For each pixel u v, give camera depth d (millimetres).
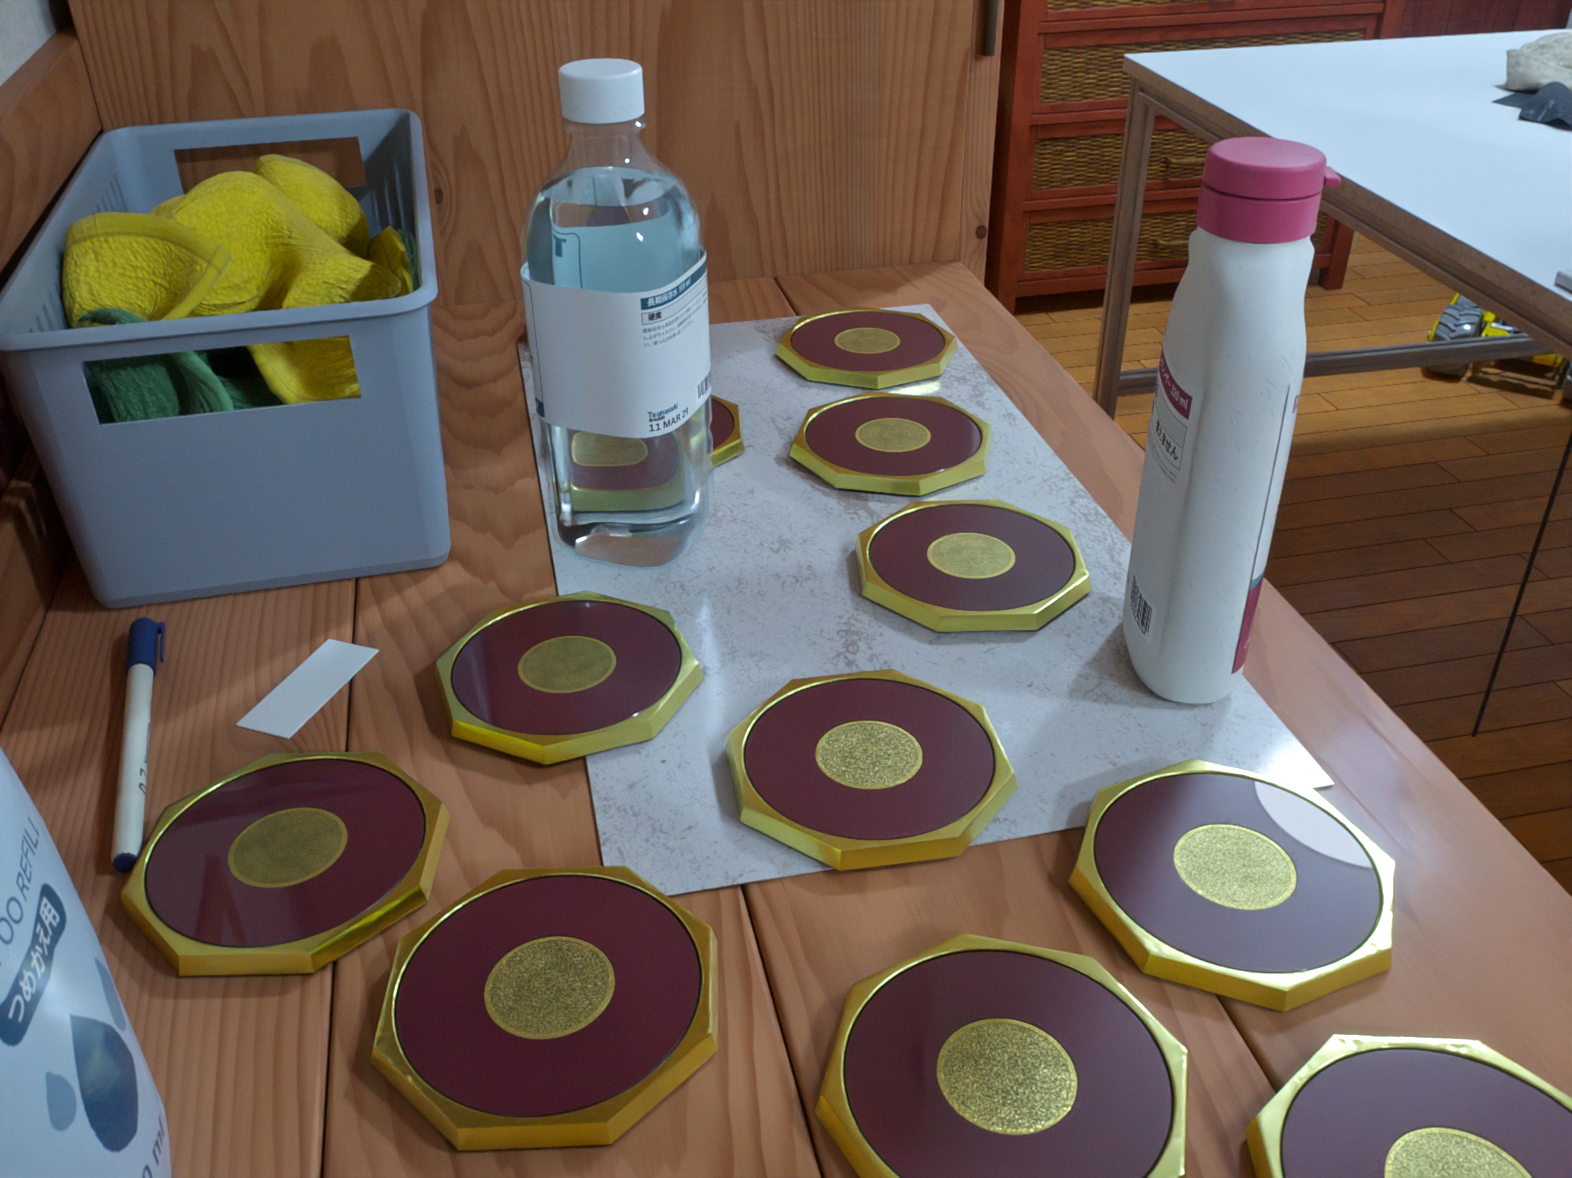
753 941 438
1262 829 465
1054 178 2859
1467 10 3338
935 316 863
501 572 621
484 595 606
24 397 537
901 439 706
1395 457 2448
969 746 502
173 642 578
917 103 892
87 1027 315
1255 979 412
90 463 555
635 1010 404
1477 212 1387
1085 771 502
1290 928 429
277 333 544
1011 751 512
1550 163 1523
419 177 682
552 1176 369
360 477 587
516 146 852
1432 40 2042
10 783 311
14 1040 286
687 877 459
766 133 881
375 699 544
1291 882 445
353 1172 371
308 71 805
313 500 588
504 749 512
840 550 631
